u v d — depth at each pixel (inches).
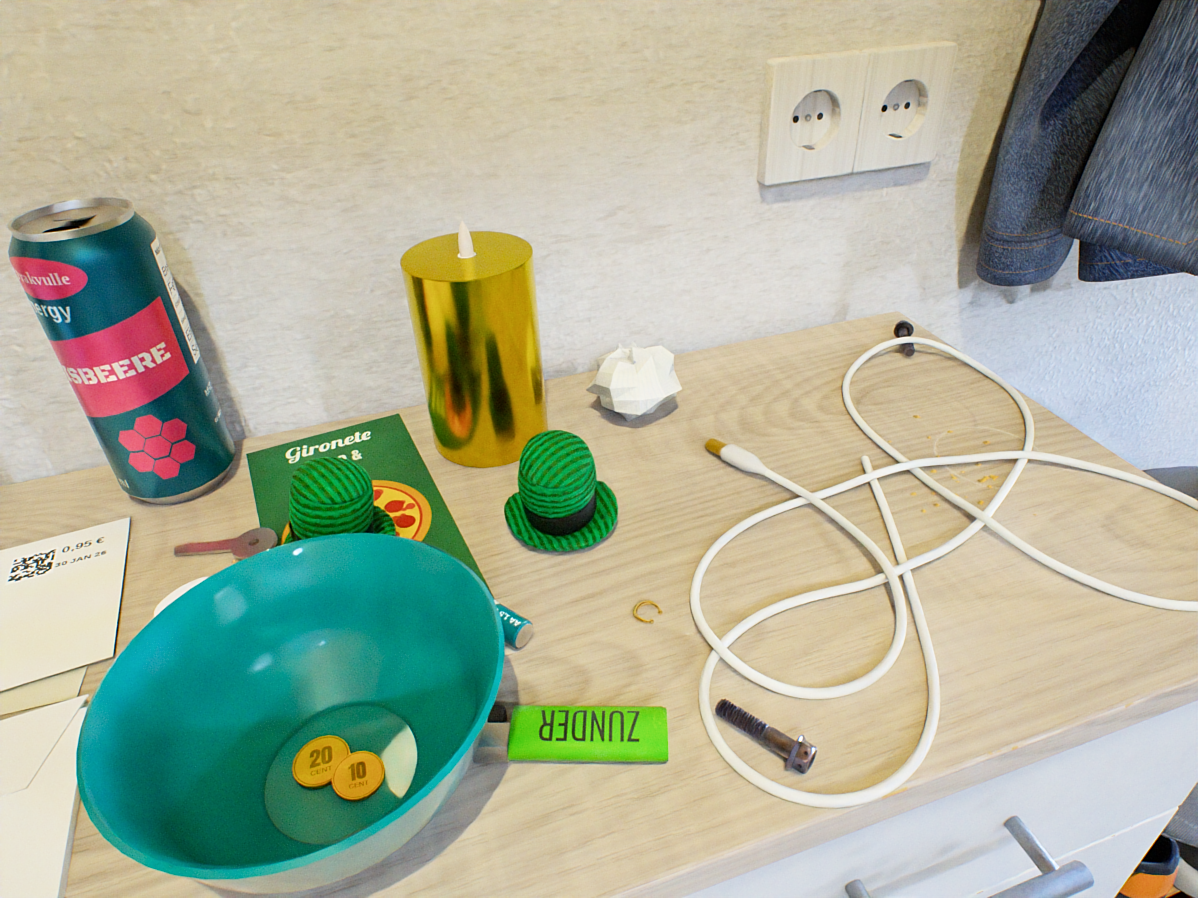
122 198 15.95
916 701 13.00
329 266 19.06
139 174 16.75
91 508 18.03
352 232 18.81
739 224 22.10
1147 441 34.60
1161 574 15.18
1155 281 29.07
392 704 12.92
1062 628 14.16
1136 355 31.07
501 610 14.22
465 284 16.08
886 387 21.25
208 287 18.43
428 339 17.13
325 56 16.69
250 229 18.04
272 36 16.20
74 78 15.52
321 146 17.59
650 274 22.04
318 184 17.99
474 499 17.85
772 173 21.06
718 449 18.56
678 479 18.20
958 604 14.73
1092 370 30.68
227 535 17.09
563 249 20.79
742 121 20.48
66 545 16.86
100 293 14.95
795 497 17.51
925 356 22.58
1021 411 20.05
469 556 16.24
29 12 14.77
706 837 11.24
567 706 12.72
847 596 15.00
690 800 11.71
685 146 20.34
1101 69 20.02
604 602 15.09
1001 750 12.22
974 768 12.17
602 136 19.51
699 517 17.06
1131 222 19.14
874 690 13.21
